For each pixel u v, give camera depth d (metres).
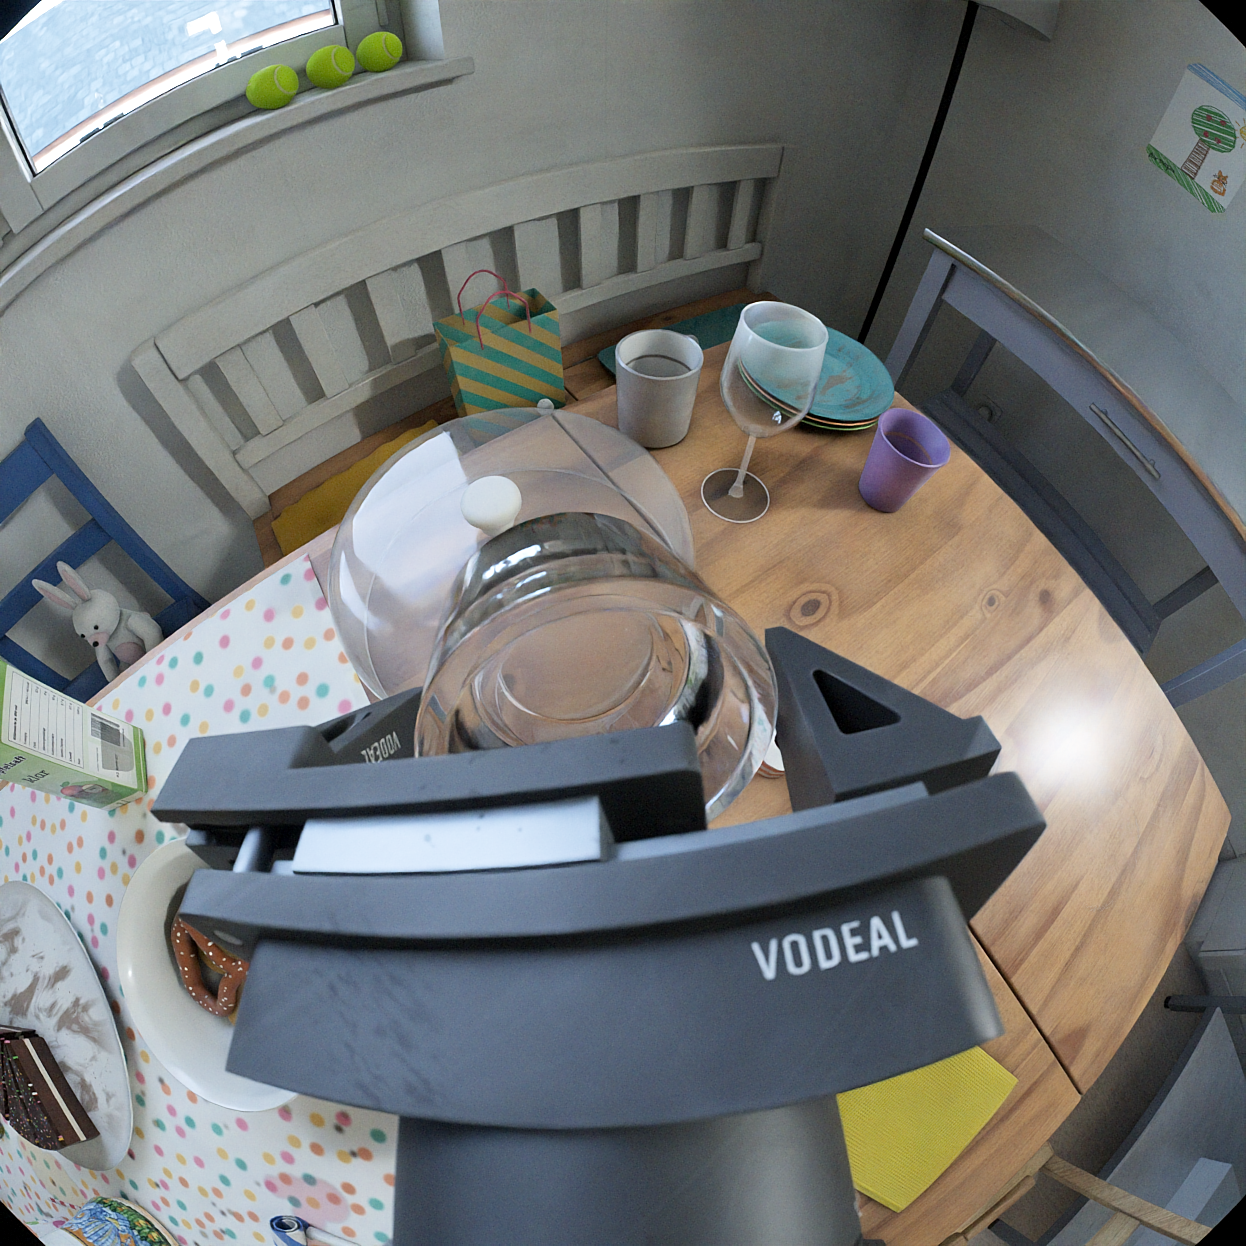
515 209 0.685
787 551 0.472
